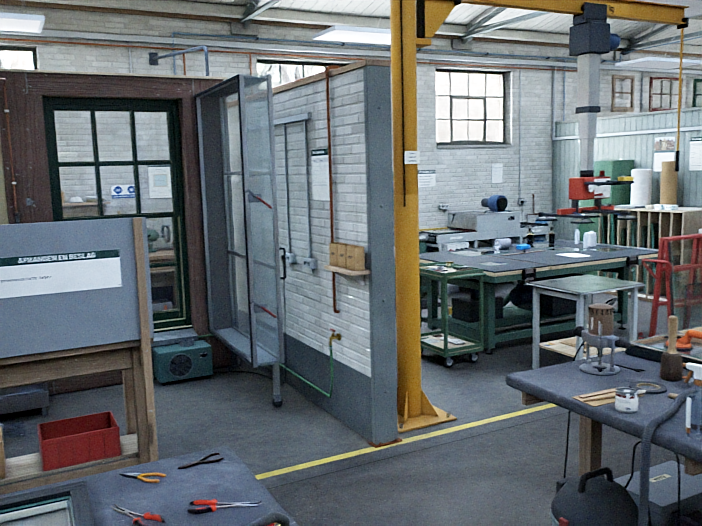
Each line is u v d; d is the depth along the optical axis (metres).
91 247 3.523
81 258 3.503
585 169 5.439
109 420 4.069
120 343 3.659
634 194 9.122
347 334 4.649
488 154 10.317
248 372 6.101
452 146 9.969
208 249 6.048
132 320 3.658
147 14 7.797
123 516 1.856
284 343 5.722
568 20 10.041
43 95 5.419
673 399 2.525
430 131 9.790
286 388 5.621
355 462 4.165
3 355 3.385
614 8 5.421
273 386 5.165
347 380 4.710
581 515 2.652
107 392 5.657
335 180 4.607
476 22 9.649
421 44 4.575
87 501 1.843
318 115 4.756
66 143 7.585
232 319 6.214
